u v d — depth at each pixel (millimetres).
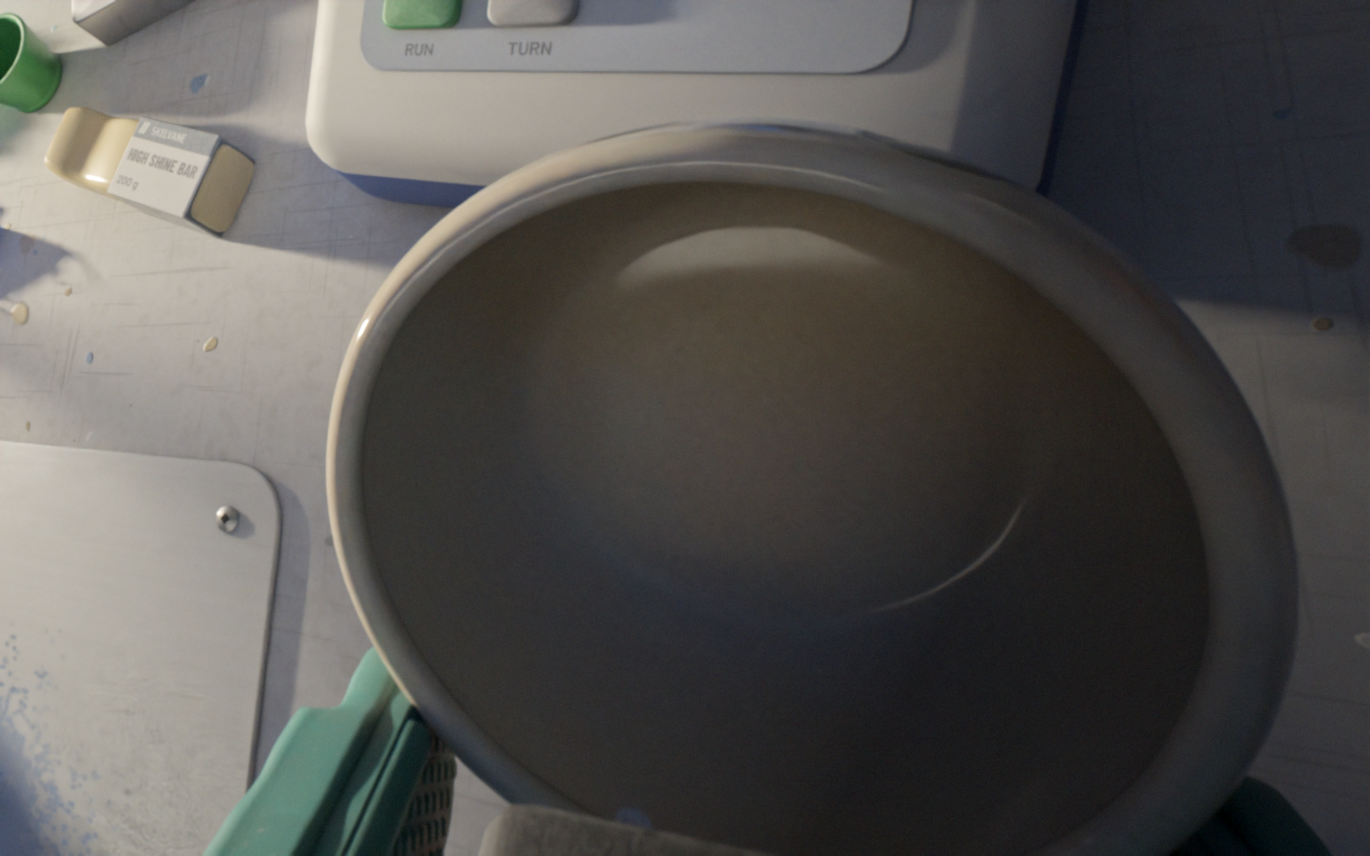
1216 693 94
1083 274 98
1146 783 98
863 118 198
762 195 168
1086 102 219
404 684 142
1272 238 194
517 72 247
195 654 314
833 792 138
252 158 364
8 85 436
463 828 252
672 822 135
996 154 186
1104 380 137
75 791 327
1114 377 134
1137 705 114
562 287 188
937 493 158
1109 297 97
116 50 437
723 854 62
